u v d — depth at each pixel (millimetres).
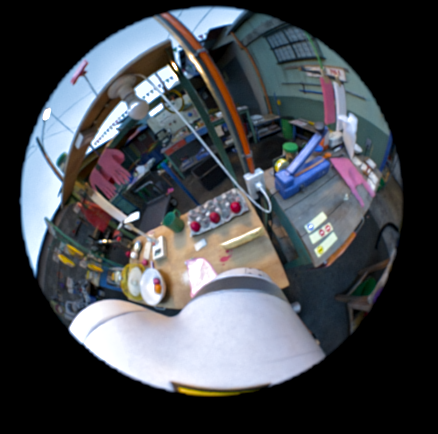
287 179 327
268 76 1082
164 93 200
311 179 331
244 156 345
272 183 466
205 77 164
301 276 597
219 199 541
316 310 299
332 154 351
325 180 323
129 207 2521
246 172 402
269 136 2052
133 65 65
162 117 1688
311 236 260
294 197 373
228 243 340
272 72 908
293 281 612
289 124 1429
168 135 1871
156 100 218
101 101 99
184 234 521
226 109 232
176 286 365
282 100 1346
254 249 342
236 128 268
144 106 171
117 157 317
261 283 50
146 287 371
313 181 344
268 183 476
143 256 544
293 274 650
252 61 935
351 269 274
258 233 331
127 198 2370
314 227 269
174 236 542
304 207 329
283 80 890
